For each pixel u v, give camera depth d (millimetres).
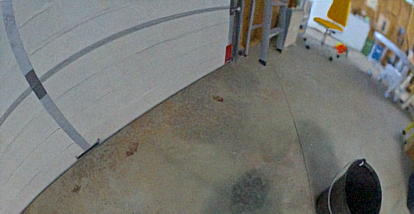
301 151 764
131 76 732
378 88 1354
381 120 905
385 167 562
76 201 494
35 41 254
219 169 708
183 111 973
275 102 1046
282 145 798
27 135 332
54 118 457
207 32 983
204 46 1035
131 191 601
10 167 219
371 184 360
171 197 602
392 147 662
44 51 310
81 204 492
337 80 1338
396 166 522
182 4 712
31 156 362
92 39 471
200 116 945
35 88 327
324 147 770
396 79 1299
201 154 765
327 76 1374
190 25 843
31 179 361
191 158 748
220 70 1319
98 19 443
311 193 585
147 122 902
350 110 1002
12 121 241
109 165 681
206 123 908
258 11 1566
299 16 1576
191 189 635
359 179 434
